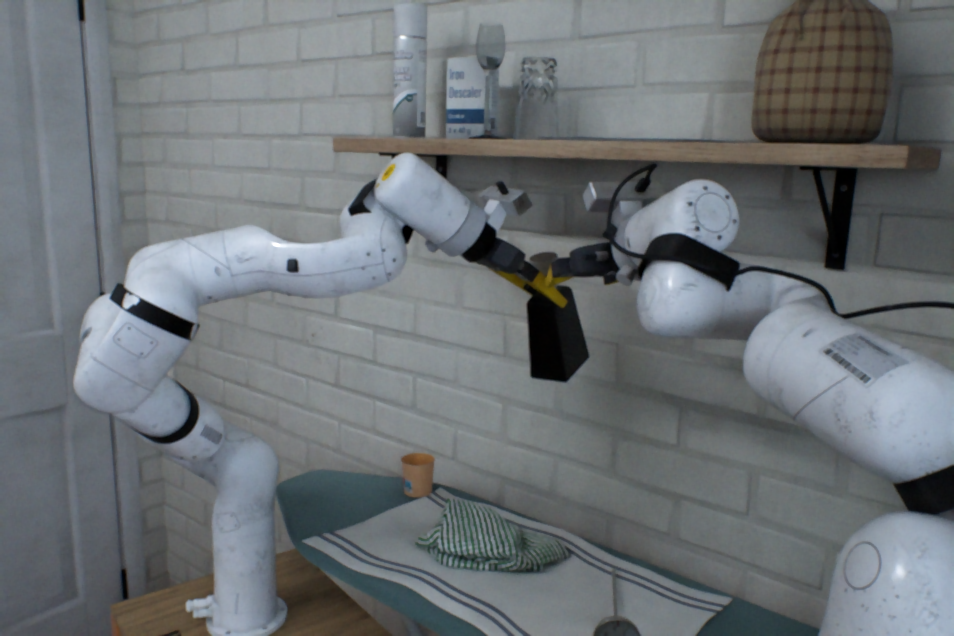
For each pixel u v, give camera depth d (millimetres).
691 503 1179
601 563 1165
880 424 483
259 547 1196
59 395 2010
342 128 1555
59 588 2094
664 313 712
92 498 2121
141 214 2100
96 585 2169
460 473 1483
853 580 429
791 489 1076
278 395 1833
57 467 2043
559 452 1324
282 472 1870
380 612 1705
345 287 926
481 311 1394
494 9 1278
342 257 904
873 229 964
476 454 1449
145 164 2078
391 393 1577
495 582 1108
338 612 1282
